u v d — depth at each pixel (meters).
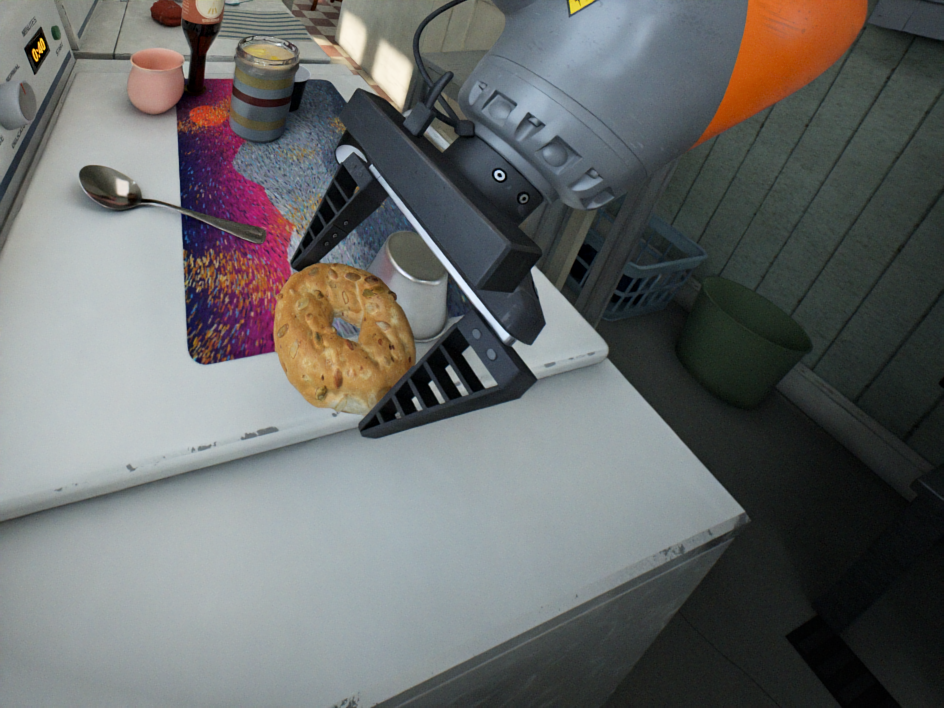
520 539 0.250
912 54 1.097
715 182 1.458
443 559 0.238
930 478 0.746
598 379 0.347
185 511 0.241
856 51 1.185
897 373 1.088
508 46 0.255
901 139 1.105
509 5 0.264
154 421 0.260
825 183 1.223
